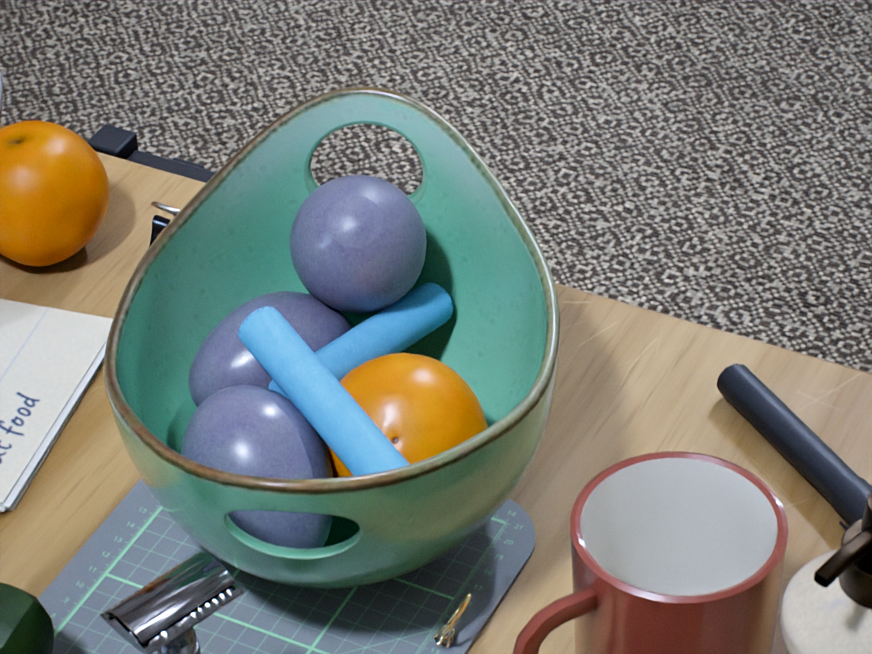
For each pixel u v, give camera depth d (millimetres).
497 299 1067
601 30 2689
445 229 1085
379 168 2504
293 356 988
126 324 1016
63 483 1082
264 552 930
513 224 1041
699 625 896
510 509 1056
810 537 1041
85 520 1063
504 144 2529
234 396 981
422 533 943
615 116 2561
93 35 2714
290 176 1086
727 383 1097
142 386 1036
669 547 976
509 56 2655
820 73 2610
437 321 1072
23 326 1158
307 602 1017
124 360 1012
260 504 894
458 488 936
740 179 2469
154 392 1046
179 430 1053
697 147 2513
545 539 1045
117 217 1231
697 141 2522
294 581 963
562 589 1022
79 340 1148
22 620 946
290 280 1099
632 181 2472
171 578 891
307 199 1047
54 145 1169
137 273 1032
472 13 2724
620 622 906
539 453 1087
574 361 1134
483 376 1074
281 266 1096
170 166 1485
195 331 1074
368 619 1009
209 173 1478
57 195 1162
